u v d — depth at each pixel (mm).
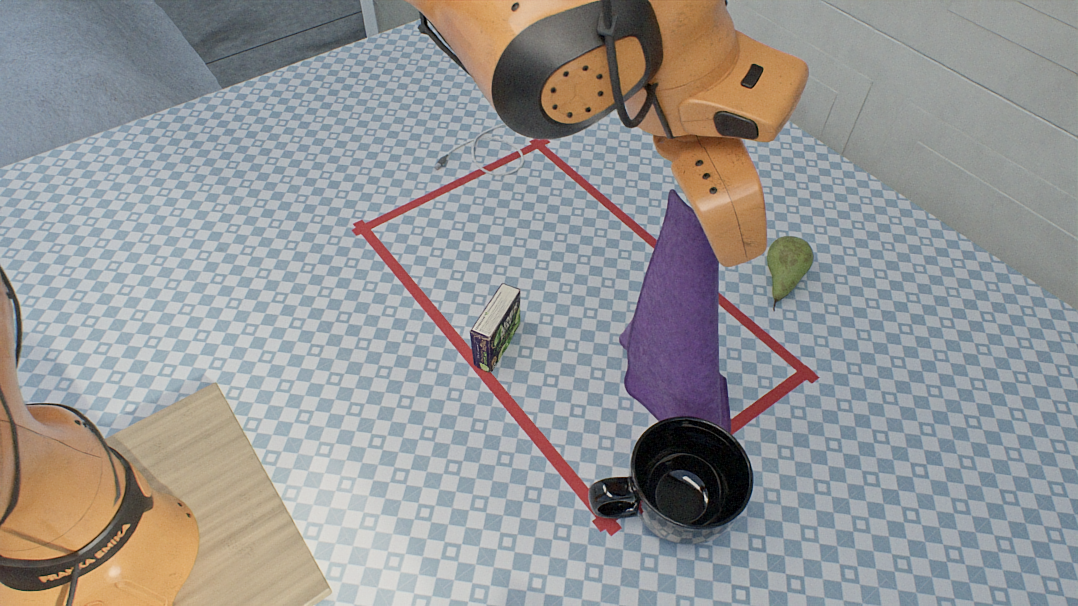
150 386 901
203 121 1227
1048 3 937
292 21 3085
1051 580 771
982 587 765
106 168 1150
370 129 1222
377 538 786
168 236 1060
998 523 810
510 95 446
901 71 1148
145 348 936
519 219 1095
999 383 926
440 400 896
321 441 858
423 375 918
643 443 771
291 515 801
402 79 1313
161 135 1203
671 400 840
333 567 766
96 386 900
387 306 986
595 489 752
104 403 885
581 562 774
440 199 1119
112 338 945
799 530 800
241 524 779
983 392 917
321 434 864
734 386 916
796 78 504
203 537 769
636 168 1172
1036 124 1022
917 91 1142
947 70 1089
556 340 956
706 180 541
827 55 1240
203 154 1175
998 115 1059
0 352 504
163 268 1022
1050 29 951
